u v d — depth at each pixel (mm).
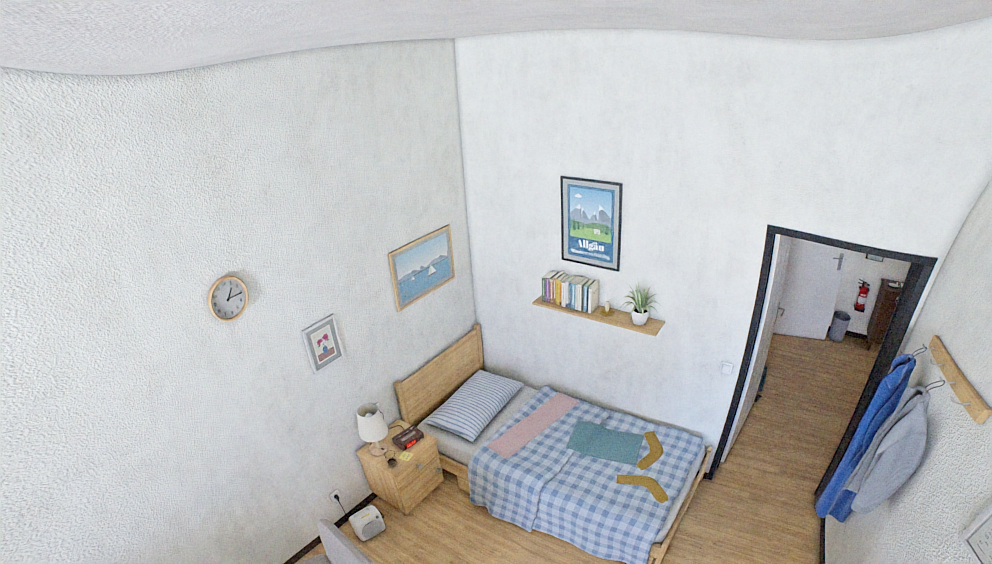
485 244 3654
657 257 2894
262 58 1990
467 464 3274
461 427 3355
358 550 2090
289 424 2605
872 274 4323
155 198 1718
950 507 1435
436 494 3390
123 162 1565
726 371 2871
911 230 1904
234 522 2301
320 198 2524
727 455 3453
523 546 2914
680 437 3126
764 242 2447
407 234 3159
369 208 2840
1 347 1385
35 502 1545
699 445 3031
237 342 2236
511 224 3442
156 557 1930
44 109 1352
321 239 2590
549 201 3189
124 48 991
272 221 2295
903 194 1872
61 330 1491
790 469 3161
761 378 3968
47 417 1508
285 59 2101
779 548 2549
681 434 3153
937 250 1869
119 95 1499
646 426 3282
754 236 2472
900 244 1955
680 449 3025
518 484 2906
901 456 1684
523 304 3669
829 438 3364
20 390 1440
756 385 3654
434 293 3513
